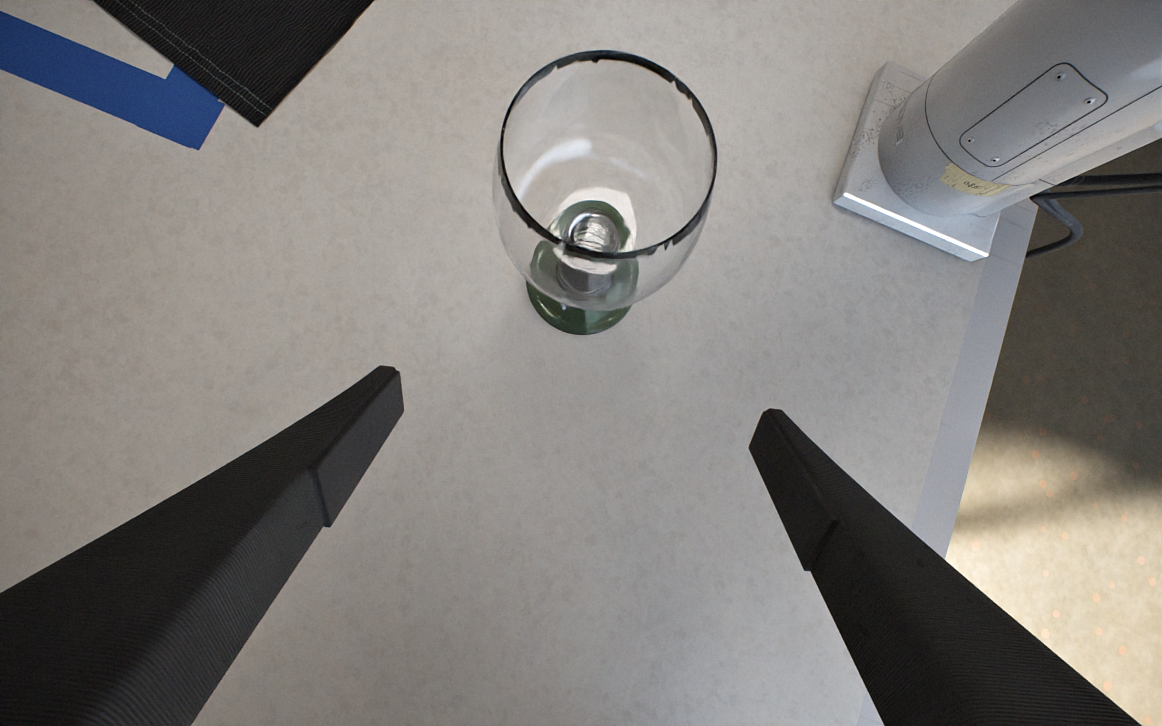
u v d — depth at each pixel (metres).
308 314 0.267
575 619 0.260
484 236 0.282
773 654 0.267
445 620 0.254
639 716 0.256
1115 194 0.262
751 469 0.279
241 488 0.060
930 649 0.052
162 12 0.278
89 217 0.263
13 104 0.267
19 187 0.262
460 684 0.250
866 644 0.061
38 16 0.274
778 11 0.319
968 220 0.296
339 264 0.272
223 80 0.276
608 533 0.267
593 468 0.271
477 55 0.296
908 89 0.304
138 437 0.251
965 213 0.295
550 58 0.300
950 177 0.261
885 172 0.293
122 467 0.249
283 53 0.281
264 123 0.278
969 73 0.231
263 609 0.058
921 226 0.293
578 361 0.277
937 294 0.303
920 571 0.062
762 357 0.288
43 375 0.251
